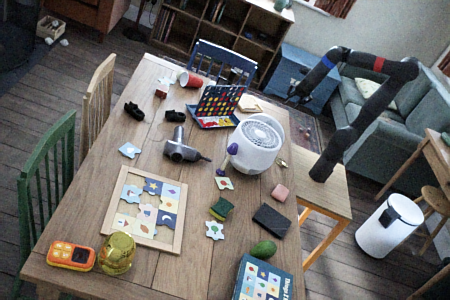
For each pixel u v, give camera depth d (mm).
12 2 3374
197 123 1961
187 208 1520
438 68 4175
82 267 1163
